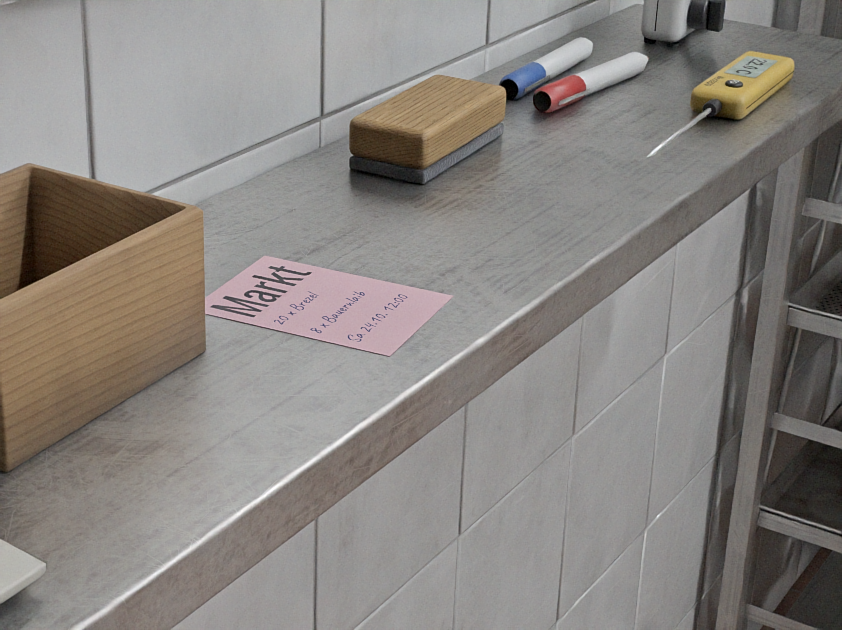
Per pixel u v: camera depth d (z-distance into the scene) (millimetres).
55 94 793
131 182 858
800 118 1094
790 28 1719
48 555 588
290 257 841
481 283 820
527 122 1056
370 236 871
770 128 1063
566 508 1520
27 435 643
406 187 940
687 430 1764
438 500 1276
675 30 1220
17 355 626
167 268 698
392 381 720
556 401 1430
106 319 669
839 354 2254
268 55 935
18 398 632
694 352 1719
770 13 1654
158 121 865
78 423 669
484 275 830
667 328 1633
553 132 1039
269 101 947
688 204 951
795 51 1233
